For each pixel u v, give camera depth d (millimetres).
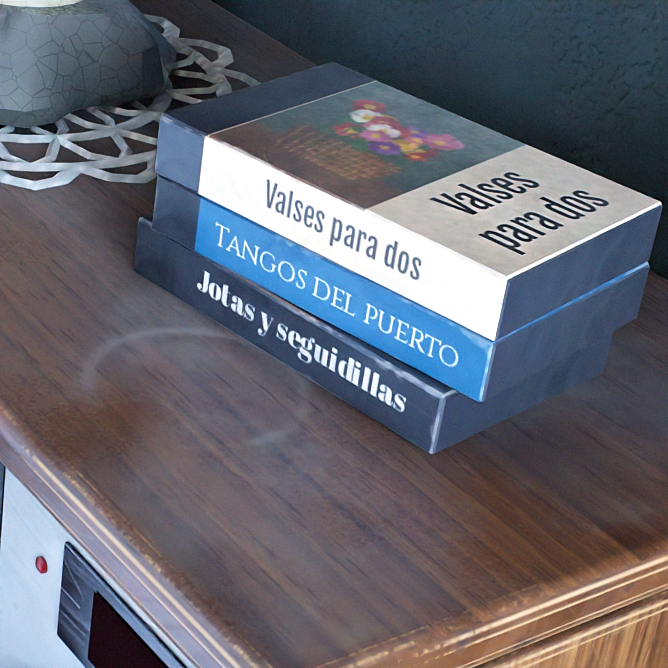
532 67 878
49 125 574
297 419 441
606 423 460
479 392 424
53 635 444
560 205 447
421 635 376
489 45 899
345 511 410
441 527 410
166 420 433
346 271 440
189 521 399
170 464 417
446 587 390
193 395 445
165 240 482
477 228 429
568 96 863
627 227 446
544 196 451
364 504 414
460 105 925
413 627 377
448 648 378
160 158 468
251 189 451
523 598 392
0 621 467
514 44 885
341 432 439
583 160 863
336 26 993
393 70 962
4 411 428
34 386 438
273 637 368
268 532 399
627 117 835
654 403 472
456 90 925
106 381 445
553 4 859
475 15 903
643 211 452
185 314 479
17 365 446
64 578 430
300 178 440
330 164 450
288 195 443
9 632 464
